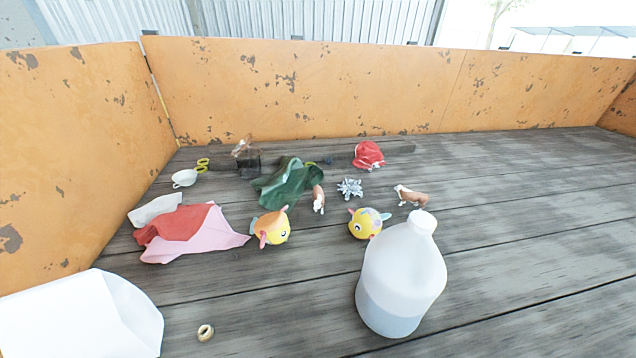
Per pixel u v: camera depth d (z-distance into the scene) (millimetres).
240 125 1191
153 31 917
